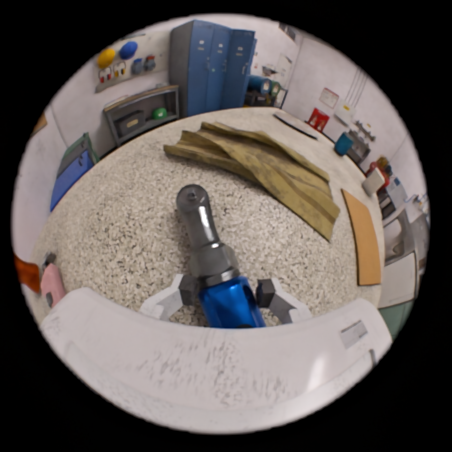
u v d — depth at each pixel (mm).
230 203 161
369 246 154
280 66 1401
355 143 2006
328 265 137
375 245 158
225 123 270
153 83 848
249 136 213
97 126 773
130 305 97
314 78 1410
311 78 1483
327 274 132
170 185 164
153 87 905
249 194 171
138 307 98
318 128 2682
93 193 147
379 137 1039
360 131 1562
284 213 164
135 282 109
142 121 1060
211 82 1033
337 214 159
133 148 201
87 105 434
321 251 146
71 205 132
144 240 129
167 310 69
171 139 217
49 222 105
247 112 345
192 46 401
